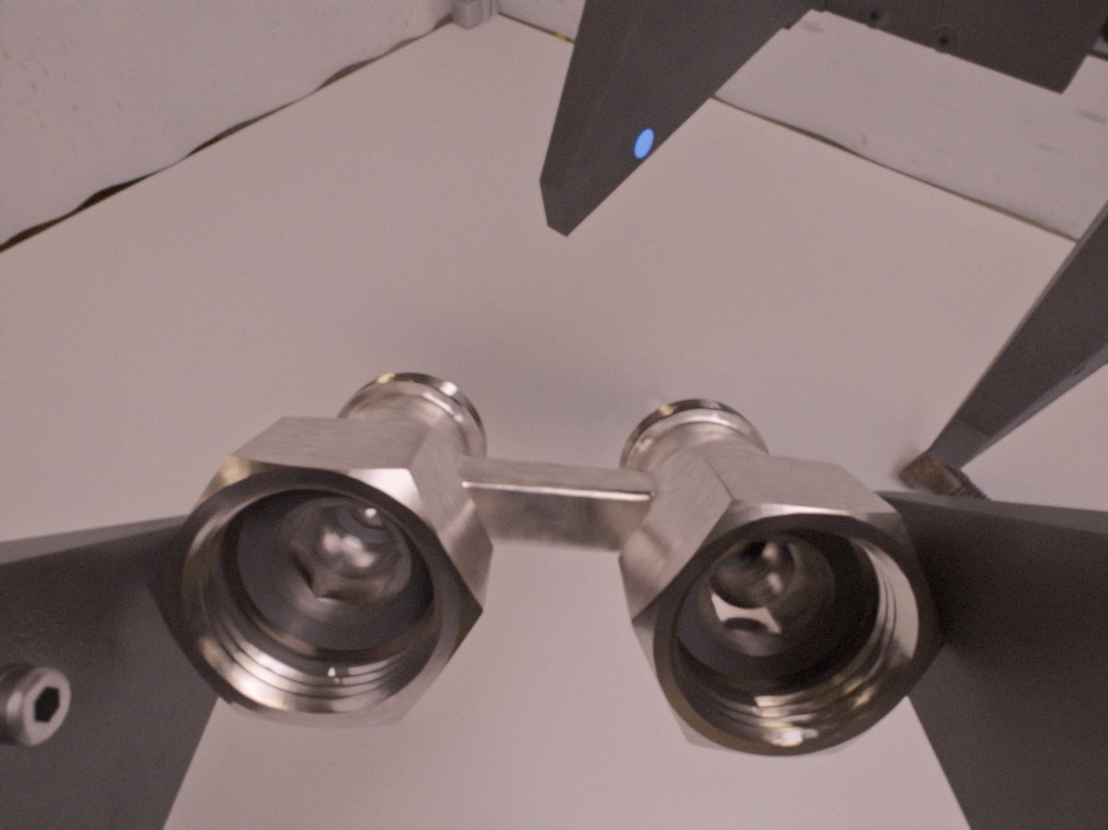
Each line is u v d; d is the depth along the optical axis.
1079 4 0.124
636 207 0.654
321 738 0.357
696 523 0.073
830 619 0.082
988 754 0.067
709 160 0.712
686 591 0.071
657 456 0.109
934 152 0.701
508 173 0.670
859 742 0.378
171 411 0.471
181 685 0.076
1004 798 0.065
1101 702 0.053
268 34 0.656
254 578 0.079
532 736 0.366
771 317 0.577
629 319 0.562
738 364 0.541
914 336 0.577
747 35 0.136
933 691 0.077
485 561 0.080
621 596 0.417
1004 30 0.135
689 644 0.083
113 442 0.453
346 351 0.517
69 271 0.543
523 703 0.375
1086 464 0.509
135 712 0.068
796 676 0.085
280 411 0.479
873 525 0.069
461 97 0.747
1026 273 0.641
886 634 0.077
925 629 0.072
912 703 0.082
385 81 0.754
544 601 0.411
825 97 0.733
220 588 0.075
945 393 0.541
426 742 0.360
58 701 0.054
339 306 0.544
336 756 0.353
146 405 0.473
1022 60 0.137
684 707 0.074
